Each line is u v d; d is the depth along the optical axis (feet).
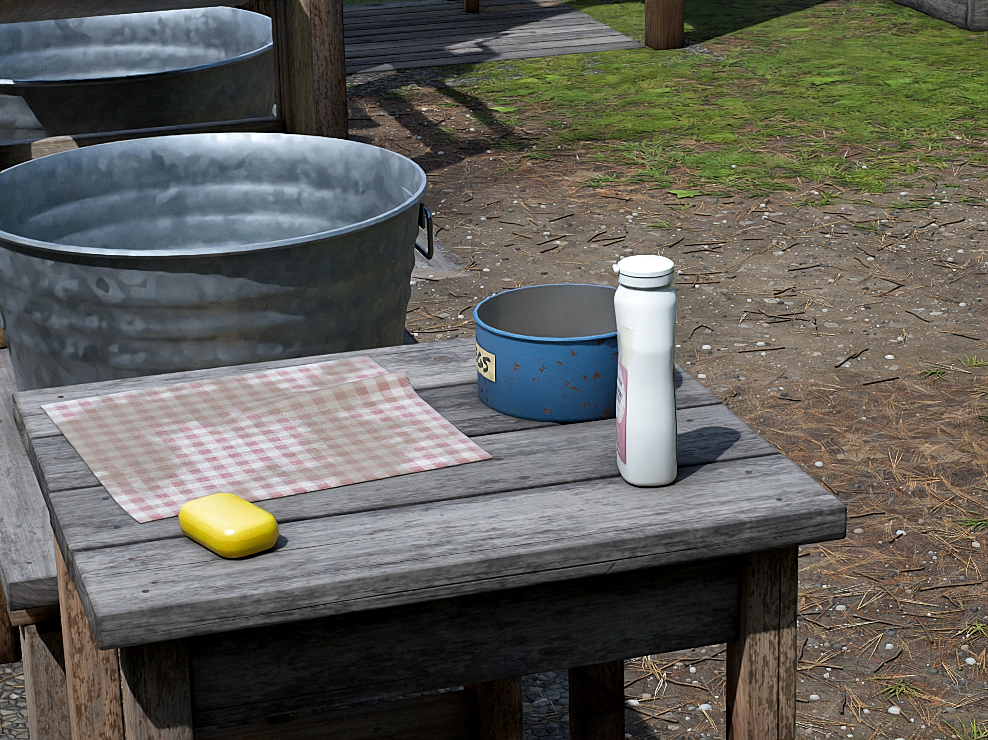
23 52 12.452
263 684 6.005
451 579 5.927
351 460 6.569
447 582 5.926
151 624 5.728
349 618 6.020
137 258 8.452
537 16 24.390
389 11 24.814
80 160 9.843
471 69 22.218
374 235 8.810
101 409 6.988
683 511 6.190
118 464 6.576
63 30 12.516
